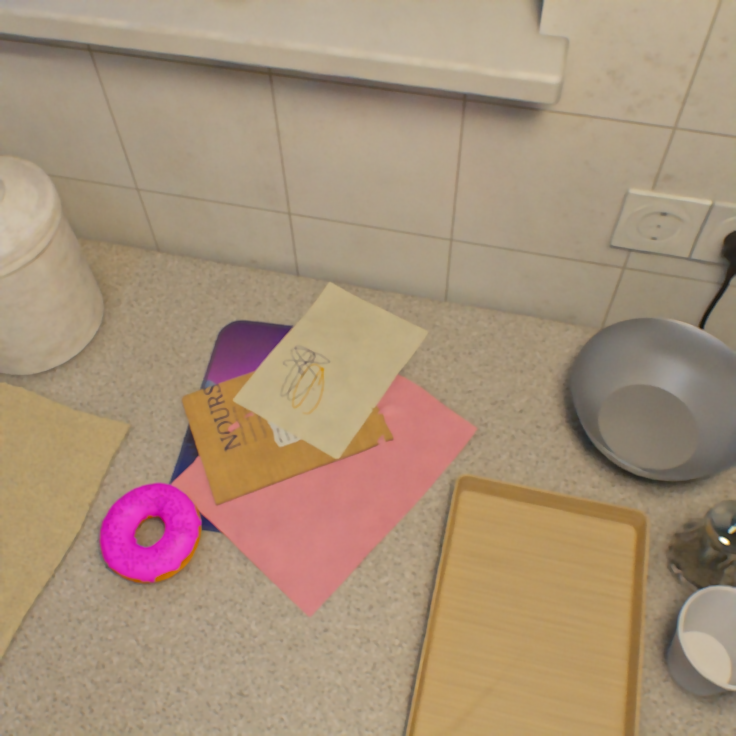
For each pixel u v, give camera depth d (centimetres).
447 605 81.5
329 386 96.0
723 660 77.2
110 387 97.8
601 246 90.8
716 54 69.1
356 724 75.9
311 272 107.4
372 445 91.5
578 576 82.7
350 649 79.8
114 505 85.4
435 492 88.8
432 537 85.9
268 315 103.1
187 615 82.1
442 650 79.0
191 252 110.3
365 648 79.8
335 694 77.5
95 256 109.6
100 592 83.7
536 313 103.0
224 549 85.9
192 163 96.0
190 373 98.5
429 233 95.9
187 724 76.4
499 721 75.3
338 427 93.0
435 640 79.6
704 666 77.0
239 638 80.7
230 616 81.9
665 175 80.8
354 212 96.1
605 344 92.4
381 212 95.0
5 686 78.8
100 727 76.5
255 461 90.8
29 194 87.3
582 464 90.1
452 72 70.1
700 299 93.7
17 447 92.9
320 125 86.5
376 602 82.3
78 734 76.2
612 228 88.2
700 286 92.1
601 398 93.8
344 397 95.2
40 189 88.4
